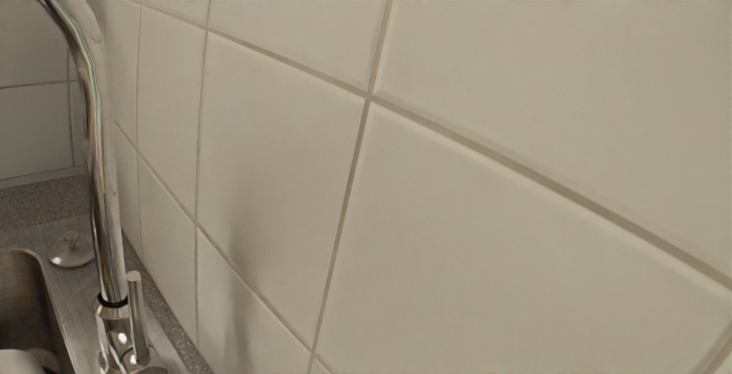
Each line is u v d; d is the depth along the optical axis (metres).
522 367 0.138
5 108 0.517
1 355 0.341
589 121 0.110
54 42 0.531
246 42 0.227
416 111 0.154
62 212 0.530
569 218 0.119
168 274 0.406
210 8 0.252
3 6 0.455
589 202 0.114
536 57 0.118
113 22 0.424
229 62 0.244
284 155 0.219
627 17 0.096
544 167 0.123
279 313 0.253
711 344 0.091
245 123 0.242
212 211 0.296
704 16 0.081
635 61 0.097
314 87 0.192
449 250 0.154
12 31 0.479
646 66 0.095
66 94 0.579
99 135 0.248
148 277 0.465
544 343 0.131
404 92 0.156
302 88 0.199
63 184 0.590
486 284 0.145
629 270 0.107
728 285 0.087
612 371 0.114
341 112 0.182
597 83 0.106
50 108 0.569
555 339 0.128
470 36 0.132
